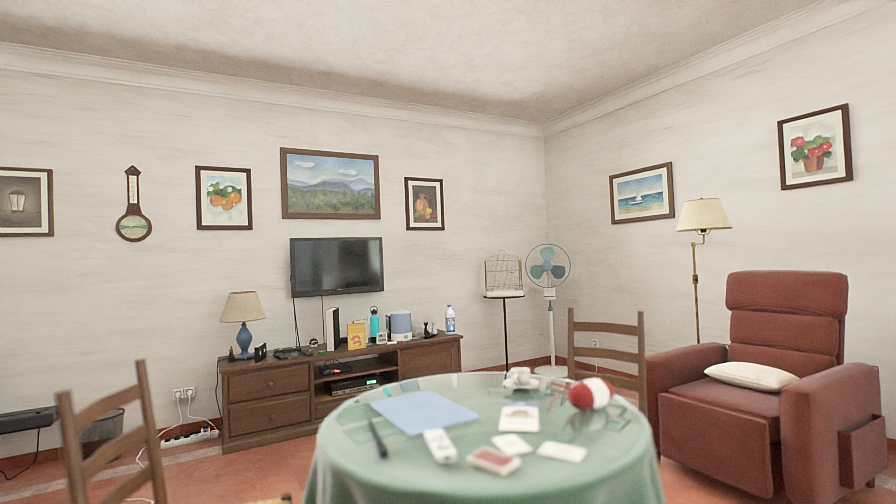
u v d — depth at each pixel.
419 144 4.127
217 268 3.269
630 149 3.883
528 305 4.679
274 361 2.926
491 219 4.491
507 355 4.163
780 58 2.856
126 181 3.021
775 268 2.912
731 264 3.156
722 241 3.208
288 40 2.755
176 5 2.344
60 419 0.967
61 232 2.843
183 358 3.141
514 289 4.294
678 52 3.147
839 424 1.824
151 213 3.083
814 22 2.670
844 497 2.011
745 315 2.537
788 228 2.841
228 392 2.794
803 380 1.846
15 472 2.623
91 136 2.938
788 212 2.838
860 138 2.517
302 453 2.723
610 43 2.970
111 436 2.925
